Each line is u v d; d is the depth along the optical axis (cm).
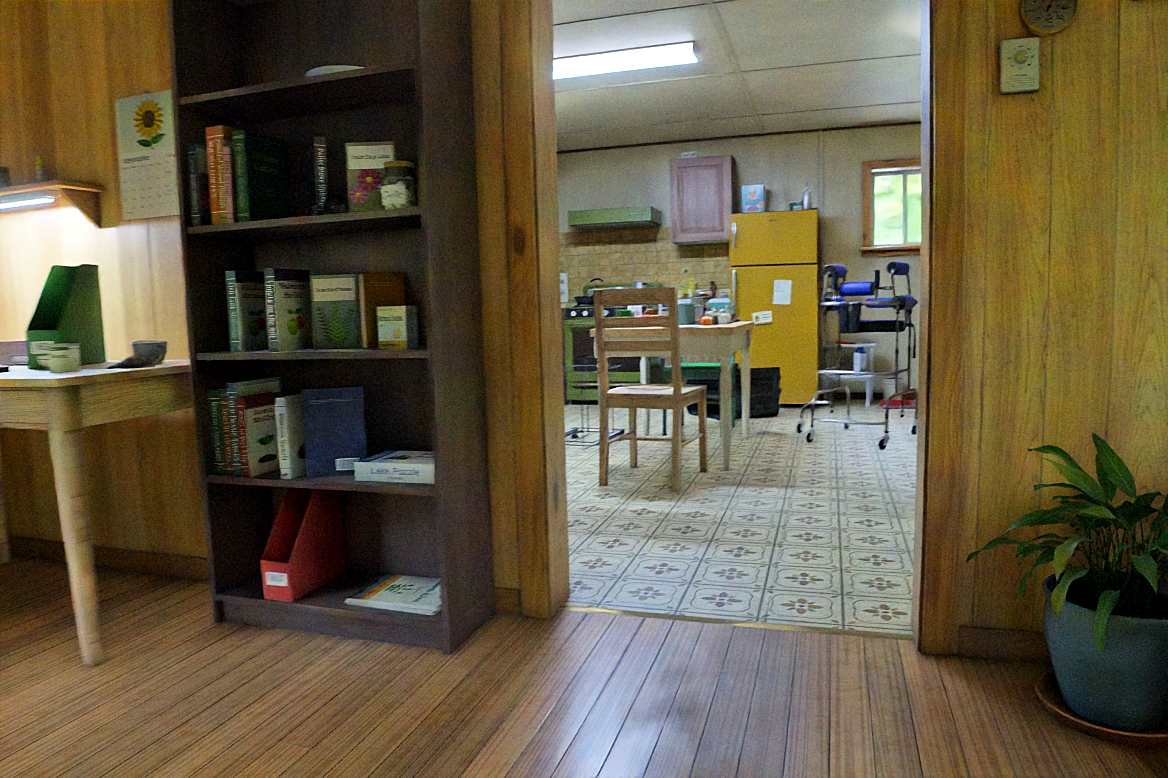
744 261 625.1
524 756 148.3
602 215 677.3
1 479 270.8
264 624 213.4
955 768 138.7
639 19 395.8
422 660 191.0
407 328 195.4
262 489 233.6
